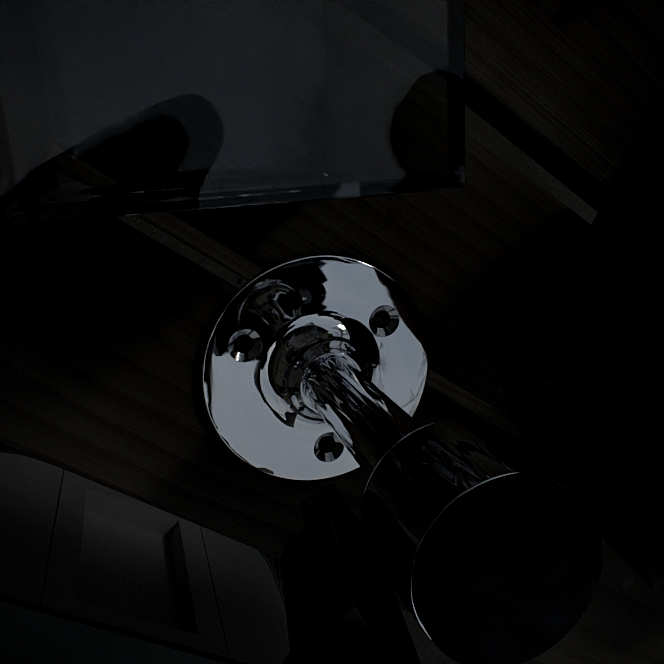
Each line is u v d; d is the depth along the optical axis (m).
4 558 0.510
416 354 0.210
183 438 0.197
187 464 0.200
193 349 0.192
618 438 0.093
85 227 0.176
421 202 0.202
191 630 0.559
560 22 0.201
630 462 0.086
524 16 0.198
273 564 0.830
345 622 0.091
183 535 0.689
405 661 0.094
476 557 0.099
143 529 0.706
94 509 0.685
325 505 0.117
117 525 0.687
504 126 0.214
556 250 0.219
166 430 0.195
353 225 0.197
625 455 0.090
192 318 0.190
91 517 0.675
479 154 0.204
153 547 0.682
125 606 0.569
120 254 0.180
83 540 0.629
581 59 0.206
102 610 0.511
